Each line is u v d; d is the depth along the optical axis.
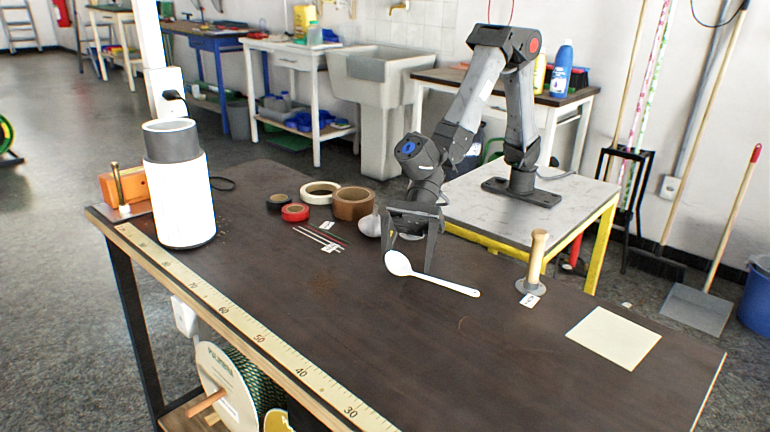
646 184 2.546
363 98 3.218
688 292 2.341
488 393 0.670
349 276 0.916
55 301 2.224
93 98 5.551
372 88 3.125
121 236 1.027
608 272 2.569
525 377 0.699
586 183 1.304
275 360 0.715
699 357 0.745
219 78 4.259
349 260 0.967
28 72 6.737
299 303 0.838
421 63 3.210
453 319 0.811
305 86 4.362
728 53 2.203
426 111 3.533
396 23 3.468
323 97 4.244
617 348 0.756
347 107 4.079
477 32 0.963
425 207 0.901
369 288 0.884
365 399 0.655
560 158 2.956
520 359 0.731
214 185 1.279
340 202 1.105
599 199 1.212
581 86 2.578
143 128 0.899
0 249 2.610
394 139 3.529
